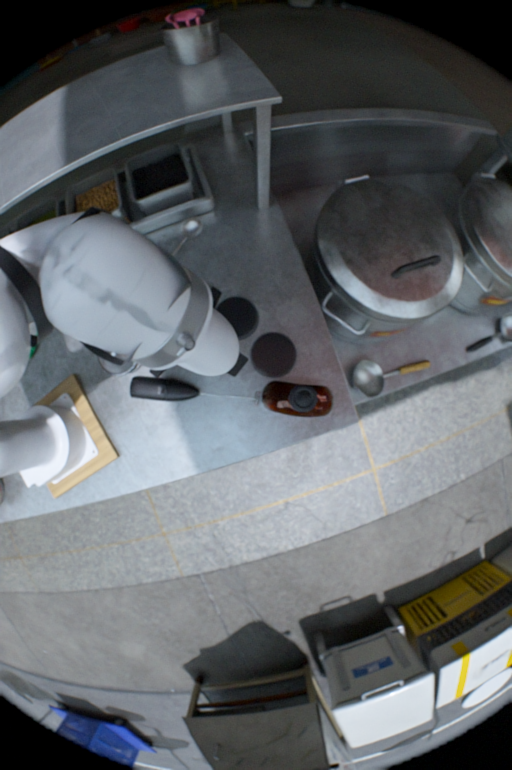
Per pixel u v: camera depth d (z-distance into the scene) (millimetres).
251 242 639
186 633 1440
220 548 1457
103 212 227
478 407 1470
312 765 542
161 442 627
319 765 532
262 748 728
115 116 321
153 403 630
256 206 642
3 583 1450
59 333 636
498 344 1009
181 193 586
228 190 644
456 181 1033
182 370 632
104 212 214
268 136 414
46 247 205
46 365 634
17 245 192
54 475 538
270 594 1447
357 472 1465
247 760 640
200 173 600
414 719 789
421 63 1571
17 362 166
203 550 1457
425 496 1458
